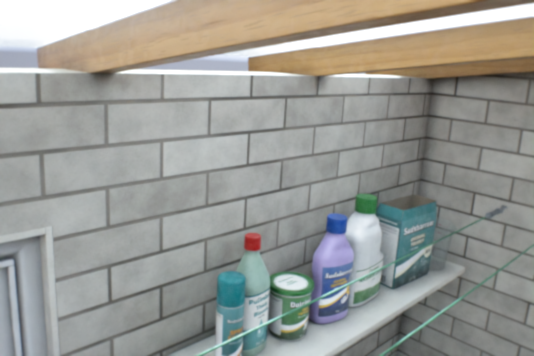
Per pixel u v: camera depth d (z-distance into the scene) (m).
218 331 0.943
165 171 0.936
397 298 1.341
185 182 0.975
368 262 1.263
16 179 0.741
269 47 1.158
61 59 0.866
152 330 0.990
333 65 1.141
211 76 0.968
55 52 0.883
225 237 1.085
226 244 1.091
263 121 1.096
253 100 1.062
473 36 0.900
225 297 0.918
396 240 1.362
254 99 1.063
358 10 0.409
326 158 1.289
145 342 0.983
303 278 1.145
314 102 1.208
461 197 1.599
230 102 1.017
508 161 1.477
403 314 1.813
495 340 1.569
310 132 1.221
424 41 0.972
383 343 1.755
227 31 0.532
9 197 0.738
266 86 1.081
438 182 1.652
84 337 0.880
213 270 1.079
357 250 1.234
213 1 0.543
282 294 1.074
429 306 1.731
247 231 1.131
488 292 1.569
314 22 0.444
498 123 1.486
